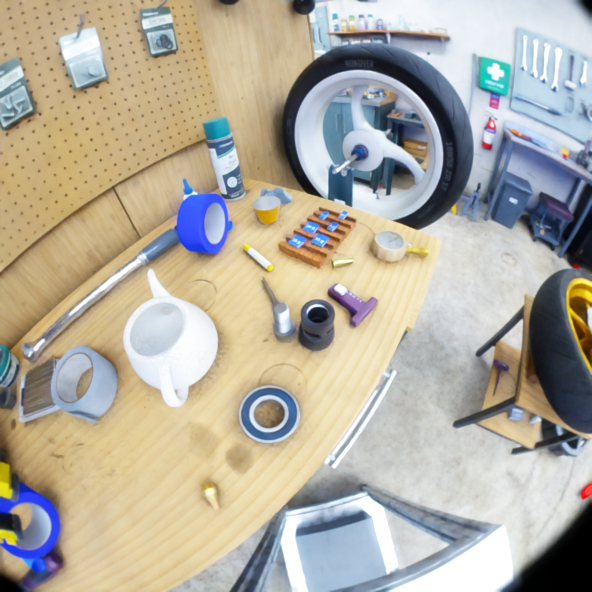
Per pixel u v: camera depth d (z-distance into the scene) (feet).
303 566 0.999
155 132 1.553
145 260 1.519
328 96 1.918
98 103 1.137
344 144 2.049
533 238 4.171
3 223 0.935
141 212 1.807
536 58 1.888
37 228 1.145
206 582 1.088
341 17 5.180
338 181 1.841
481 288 3.800
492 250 4.423
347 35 5.593
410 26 3.942
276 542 0.964
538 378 1.071
